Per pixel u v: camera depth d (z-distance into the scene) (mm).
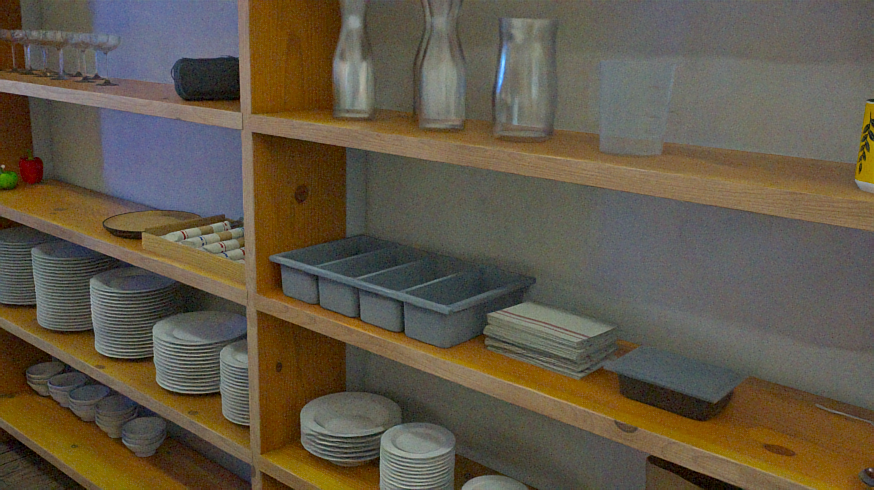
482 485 1803
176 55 2617
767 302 1549
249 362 2019
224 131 2524
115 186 2991
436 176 2014
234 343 2290
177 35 2595
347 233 2150
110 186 3013
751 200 1171
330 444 1950
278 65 1888
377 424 2068
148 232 2304
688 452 1301
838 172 1292
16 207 2751
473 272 1868
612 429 1384
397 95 2051
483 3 1842
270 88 1882
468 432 2089
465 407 2081
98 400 2999
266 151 1905
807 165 1353
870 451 1296
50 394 3168
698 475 1573
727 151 1491
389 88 2064
